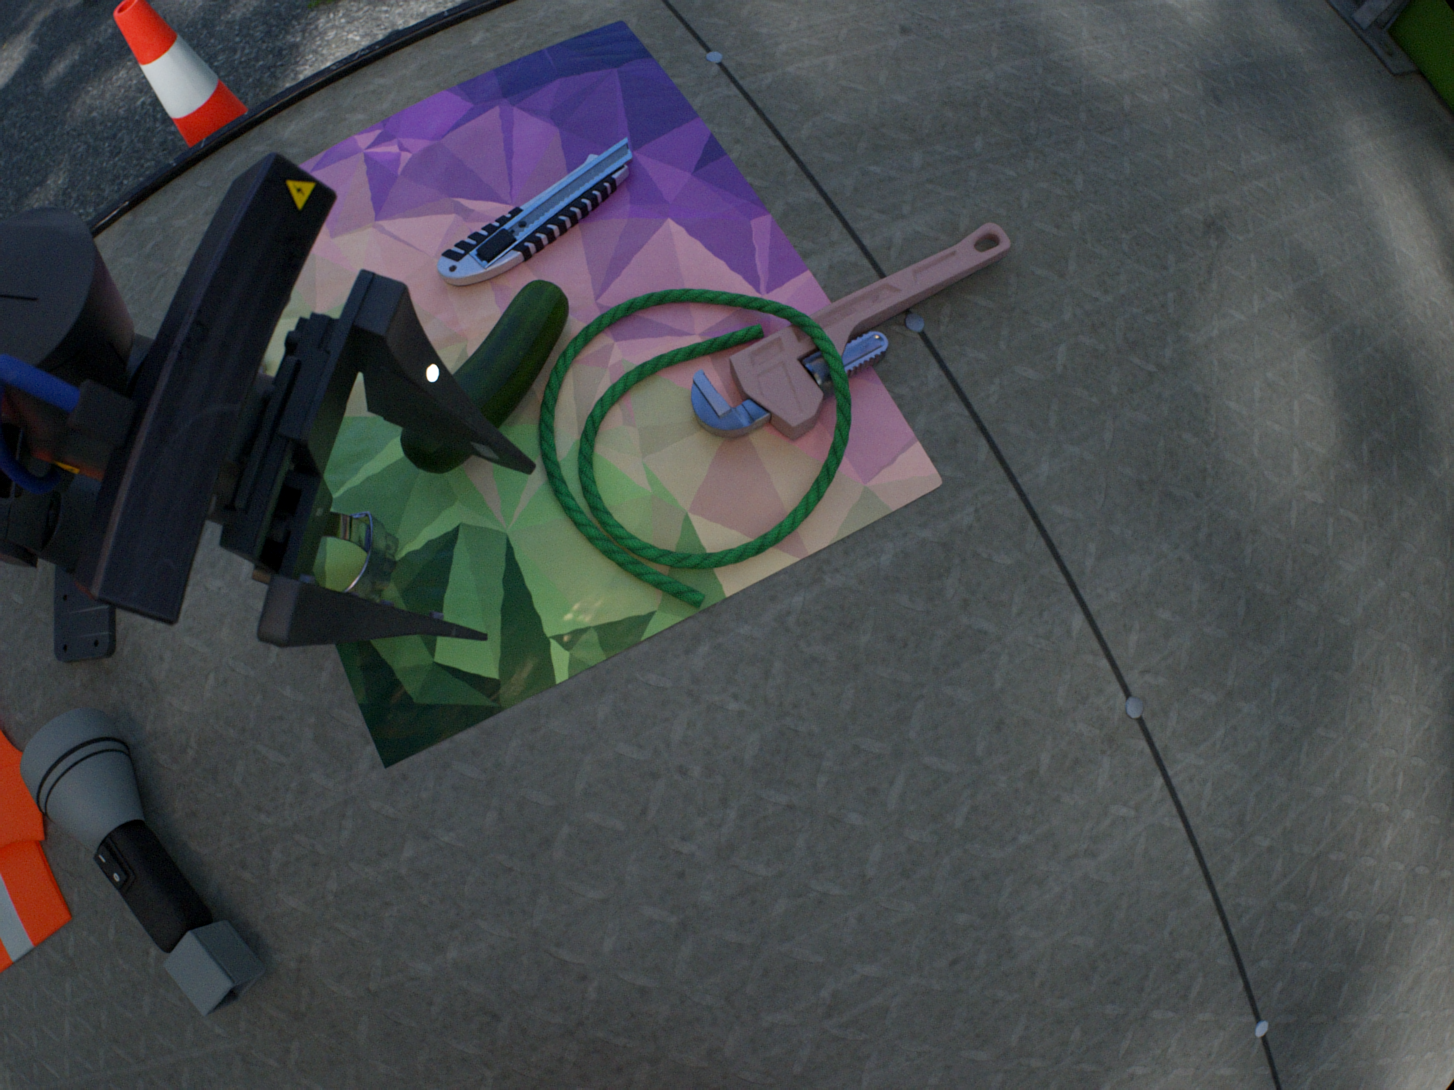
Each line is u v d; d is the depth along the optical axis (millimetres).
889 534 501
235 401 175
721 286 539
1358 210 587
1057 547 500
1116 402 524
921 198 561
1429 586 494
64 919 421
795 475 508
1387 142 622
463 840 455
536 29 607
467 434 309
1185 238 562
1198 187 577
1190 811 458
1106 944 438
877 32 608
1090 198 567
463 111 581
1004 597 492
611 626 485
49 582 488
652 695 477
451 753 467
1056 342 534
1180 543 501
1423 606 490
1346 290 560
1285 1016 416
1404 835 445
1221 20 649
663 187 559
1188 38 633
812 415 489
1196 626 488
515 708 475
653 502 503
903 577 495
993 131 581
